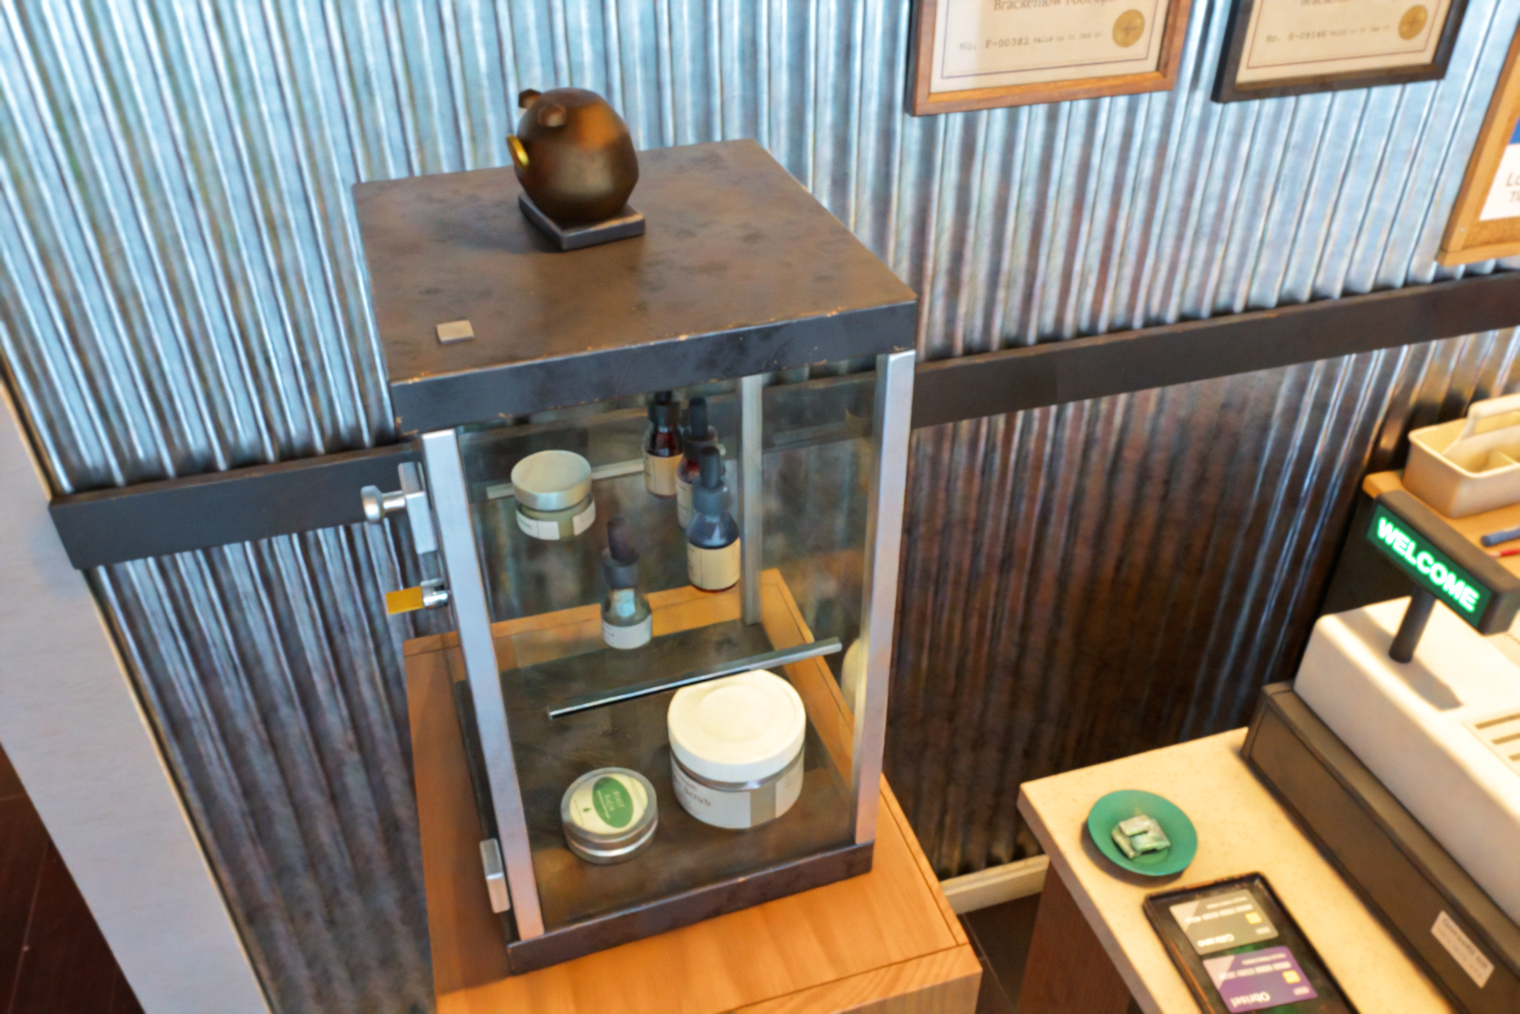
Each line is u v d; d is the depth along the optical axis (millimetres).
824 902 836
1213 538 1745
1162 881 1197
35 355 1106
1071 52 1218
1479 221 1513
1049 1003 1453
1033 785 1299
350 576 1327
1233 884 1187
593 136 615
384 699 1438
